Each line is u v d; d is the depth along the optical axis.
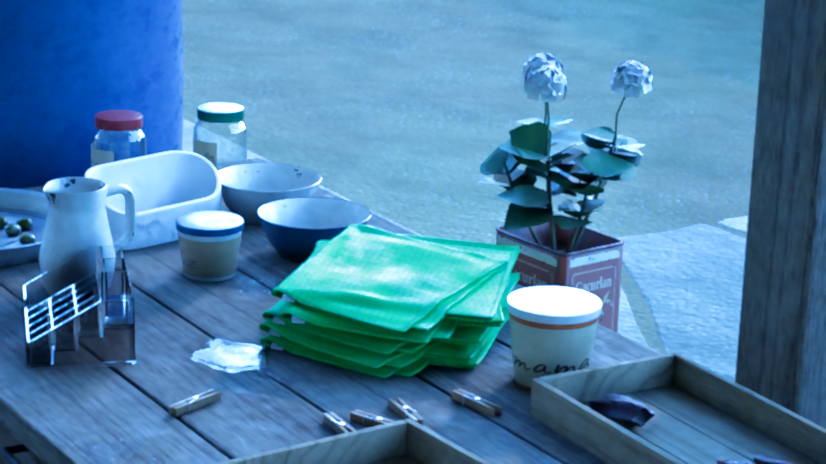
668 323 5.065
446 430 2.307
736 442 2.276
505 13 8.795
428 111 7.084
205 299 2.708
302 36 8.216
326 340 2.505
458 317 2.483
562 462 2.238
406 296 2.510
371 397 2.395
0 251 2.791
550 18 8.720
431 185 6.197
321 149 6.559
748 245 2.523
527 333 2.397
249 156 4.019
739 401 2.331
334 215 2.958
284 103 7.133
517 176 2.962
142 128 3.335
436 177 6.284
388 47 8.064
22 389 2.385
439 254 2.645
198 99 7.153
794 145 2.430
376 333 2.461
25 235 2.884
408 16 8.670
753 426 2.315
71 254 2.667
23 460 2.490
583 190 2.821
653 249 5.638
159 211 2.913
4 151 3.249
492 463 2.223
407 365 2.488
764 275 2.506
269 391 2.403
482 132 6.828
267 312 2.528
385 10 8.780
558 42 8.252
